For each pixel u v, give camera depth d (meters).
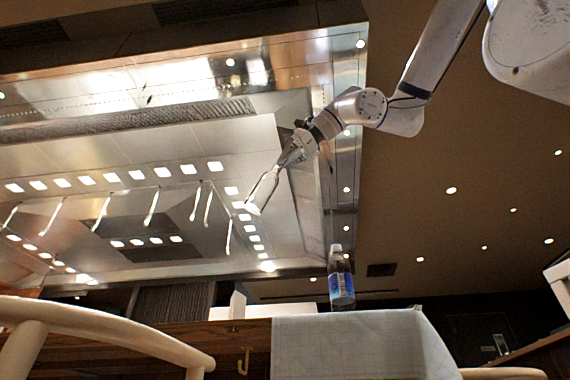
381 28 1.870
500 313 5.433
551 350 2.629
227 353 0.904
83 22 1.812
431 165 2.865
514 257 4.484
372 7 1.775
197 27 1.771
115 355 0.901
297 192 2.843
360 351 0.702
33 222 3.196
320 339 0.730
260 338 0.760
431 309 5.631
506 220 3.663
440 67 0.826
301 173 2.585
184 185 2.773
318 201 2.762
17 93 1.813
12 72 1.718
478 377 0.946
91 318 0.429
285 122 2.171
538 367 2.823
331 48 1.628
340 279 0.854
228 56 1.654
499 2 0.365
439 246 4.169
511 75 0.332
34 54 1.854
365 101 0.828
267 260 4.011
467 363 5.049
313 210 2.968
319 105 1.915
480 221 3.671
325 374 0.684
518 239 4.046
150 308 3.917
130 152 2.434
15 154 2.431
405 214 3.523
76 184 2.738
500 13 0.360
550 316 5.298
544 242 4.116
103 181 2.711
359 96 0.825
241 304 1.342
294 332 0.748
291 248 3.781
